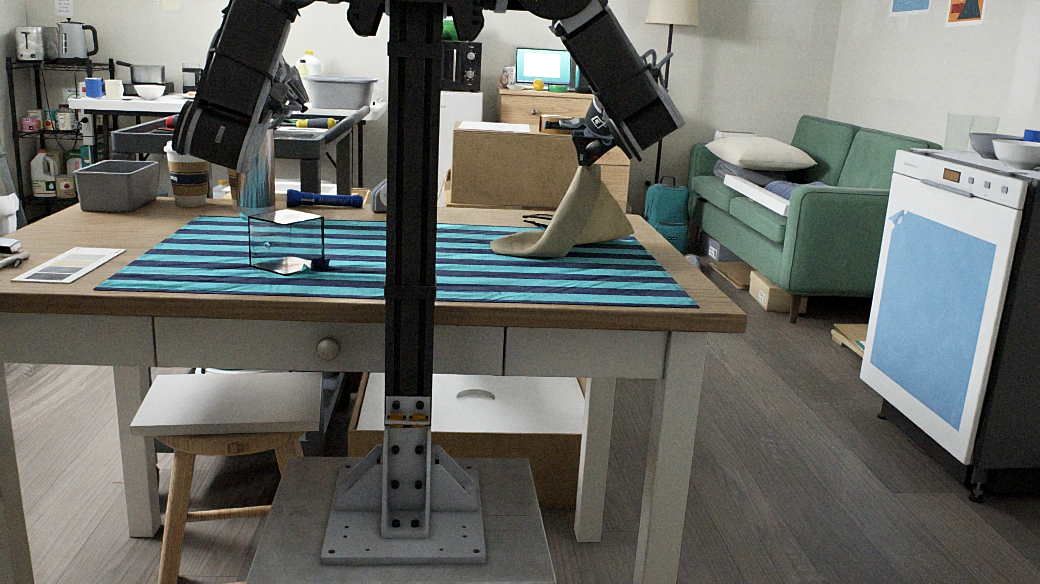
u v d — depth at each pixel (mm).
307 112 4143
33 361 1138
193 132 888
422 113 970
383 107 4587
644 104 1014
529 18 4816
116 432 2309
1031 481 2171
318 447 1974
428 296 1030
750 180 4498
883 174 3808
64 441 2239
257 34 898
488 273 1275
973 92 3641
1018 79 3340
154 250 1299
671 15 4545
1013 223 1954
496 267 1312
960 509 2151
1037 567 1903
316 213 1641
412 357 1053
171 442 1362
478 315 1116
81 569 1711
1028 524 2090
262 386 1520
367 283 1187
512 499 1177
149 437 1801
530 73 4837
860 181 4020
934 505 2166
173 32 4684
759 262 3904
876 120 4497
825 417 2683
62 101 4738
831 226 3472
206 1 4652
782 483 2245
